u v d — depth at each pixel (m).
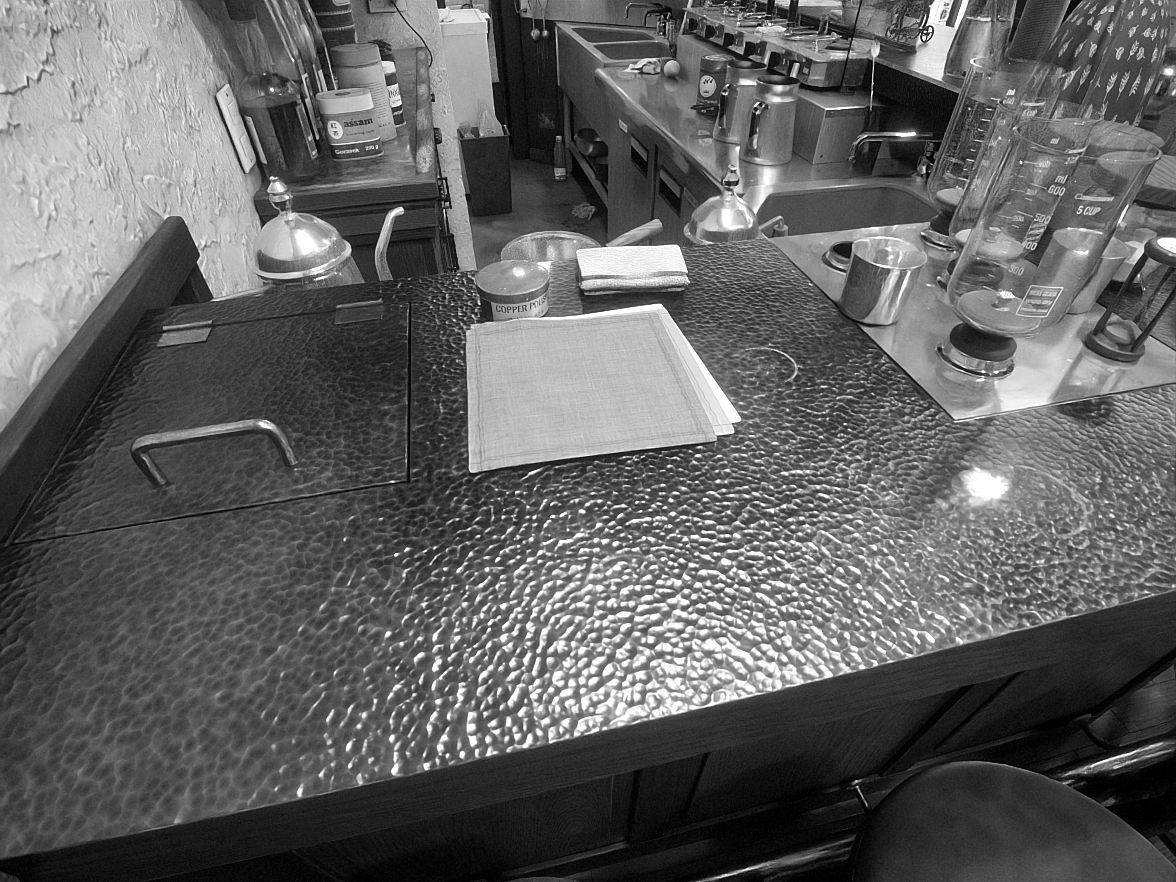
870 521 0.372
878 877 0.512
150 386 0.487
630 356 0.500
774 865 0.902
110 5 0.629
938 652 0.308
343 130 1.082
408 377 0.493
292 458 0.413
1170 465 0.403
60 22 0.539
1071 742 1.225
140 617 0.328
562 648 0.312
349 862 0.786
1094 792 1.004
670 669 0.303
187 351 0.524
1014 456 0.412
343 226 1.056
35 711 0.289
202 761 0.272
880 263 0.552
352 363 0.506
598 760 0.307
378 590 0.340
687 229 0.850
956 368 0.486
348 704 0.291
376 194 1.021
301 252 0.688
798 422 0.442
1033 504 0.379
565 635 0.318
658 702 0.290
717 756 0.783
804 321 0.545
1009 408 0.450
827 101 1.497
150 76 0.700
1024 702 0.961
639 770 0.761
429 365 0.502
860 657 0.305
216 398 0.474
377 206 1.043
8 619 0.327
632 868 1.081
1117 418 0.440
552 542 0.363
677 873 1.074
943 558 0.350
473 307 0.572
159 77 0.719
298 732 0.281
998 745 1.126
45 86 0.507
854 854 0.562
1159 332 0.527
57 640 0.317
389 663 0.307
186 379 0.493
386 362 0.506
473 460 0.414
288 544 0.365
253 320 0.563
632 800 0.864
